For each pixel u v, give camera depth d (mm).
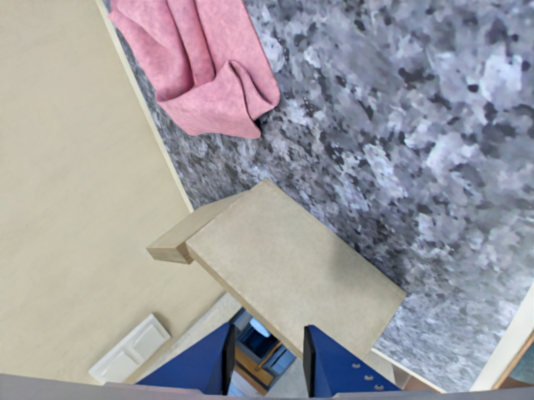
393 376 1960
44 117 392
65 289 483
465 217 212
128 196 517
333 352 130
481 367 291
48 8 353
